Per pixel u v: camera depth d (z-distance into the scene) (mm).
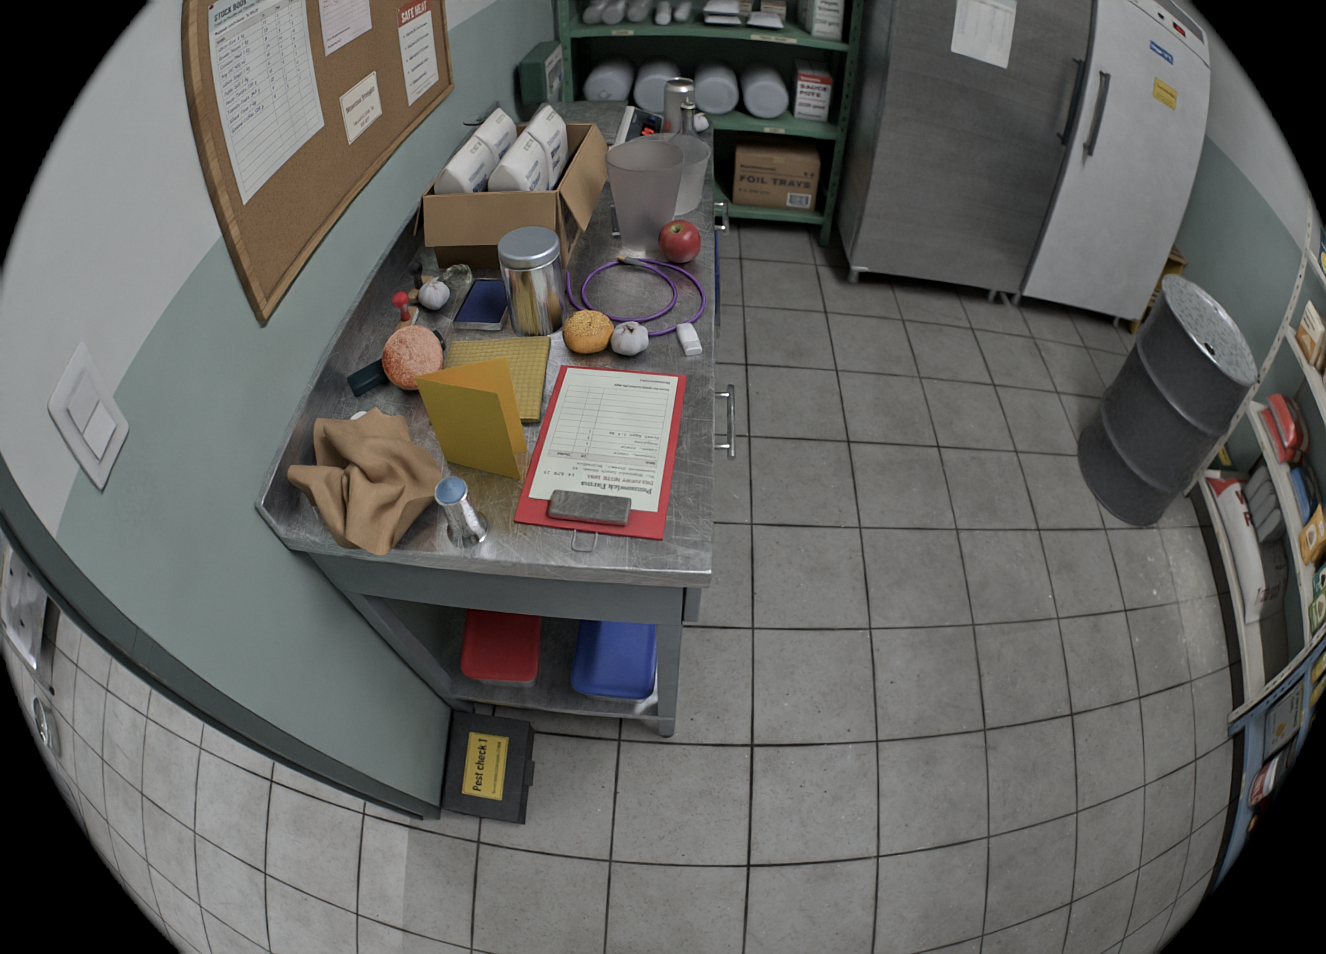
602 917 1094
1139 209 1750
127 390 401
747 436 1906
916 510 1751
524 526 721
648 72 2066
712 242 1063
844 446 1888
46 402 268
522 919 1076
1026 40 1355
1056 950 875
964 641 1501
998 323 2283
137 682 1280
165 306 446
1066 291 2155
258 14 410
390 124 863
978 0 1286
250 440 640
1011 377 2097
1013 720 1353
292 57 528
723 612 1568
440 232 935
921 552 1667
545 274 829
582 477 756
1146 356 1438
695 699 1430
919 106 1665
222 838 1049
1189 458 1403
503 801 1189
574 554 701
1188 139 1383
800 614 1563
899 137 1771
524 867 1161
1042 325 2300
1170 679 1347
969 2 1303
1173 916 717
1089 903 952
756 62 2197
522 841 1202
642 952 1039
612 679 1163
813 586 1611
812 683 1451
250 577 637
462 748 1258
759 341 2157
